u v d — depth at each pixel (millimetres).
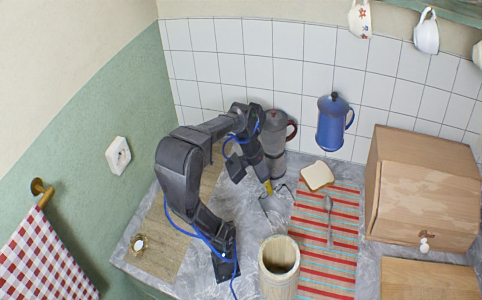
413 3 500
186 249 845
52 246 528
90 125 722
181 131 528
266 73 952
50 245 522
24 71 475
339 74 862
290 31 840
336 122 761
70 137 650
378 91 843
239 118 672
